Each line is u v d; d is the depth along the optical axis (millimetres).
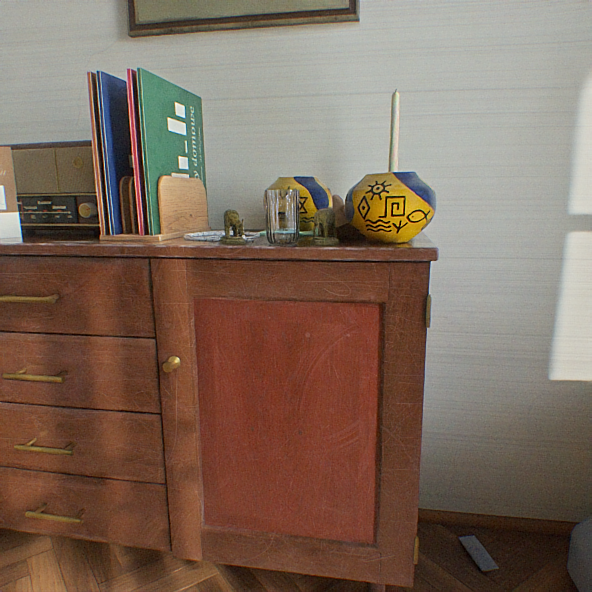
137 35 1269
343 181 1276
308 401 958
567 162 1173
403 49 1181
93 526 1122
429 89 1191
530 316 1270
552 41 1120
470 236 1251
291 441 984
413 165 1237
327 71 1223
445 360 1335
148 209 974
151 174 969
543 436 1335
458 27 1149
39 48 1340
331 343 922
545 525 1378
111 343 1005
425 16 1156
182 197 1095
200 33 1256
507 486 1386
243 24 1209
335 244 913
